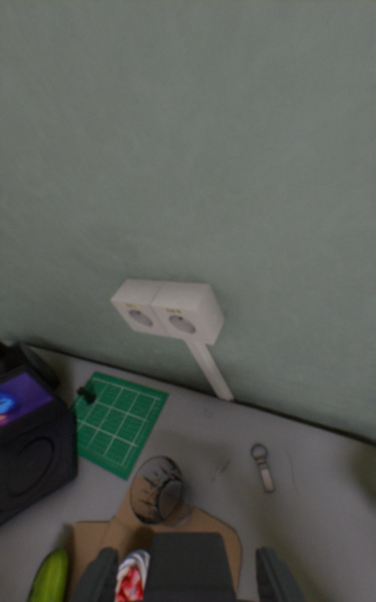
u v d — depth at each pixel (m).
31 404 0.674
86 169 0.331
